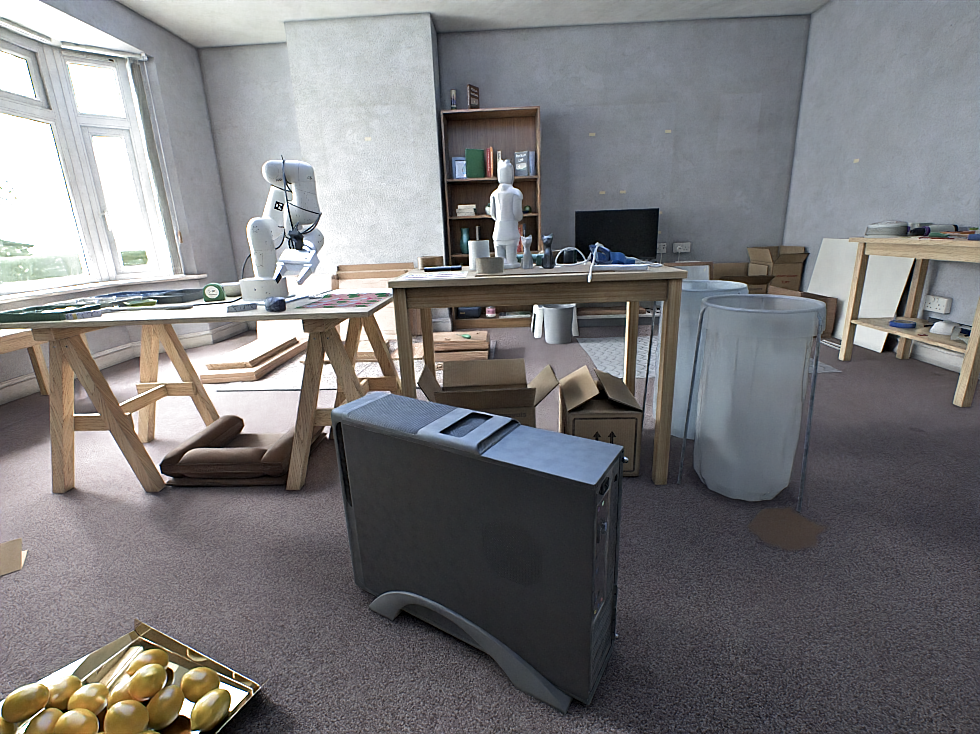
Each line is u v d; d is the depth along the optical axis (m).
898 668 0.907
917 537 1.276
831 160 3.566
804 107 3.863
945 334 2.365
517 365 1.942
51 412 1.595
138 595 1.178
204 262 3.975
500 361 1.953
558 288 1.427
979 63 2.422
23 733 0.802
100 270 3.522
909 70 2.848
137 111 3.429
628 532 1.352
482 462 0.830
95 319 1.453
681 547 1.280
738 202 4.149
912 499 1.448
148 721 0.818
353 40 3.551
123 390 2.851
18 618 1.115
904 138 2.904
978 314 2.027
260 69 3.967
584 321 4.133
